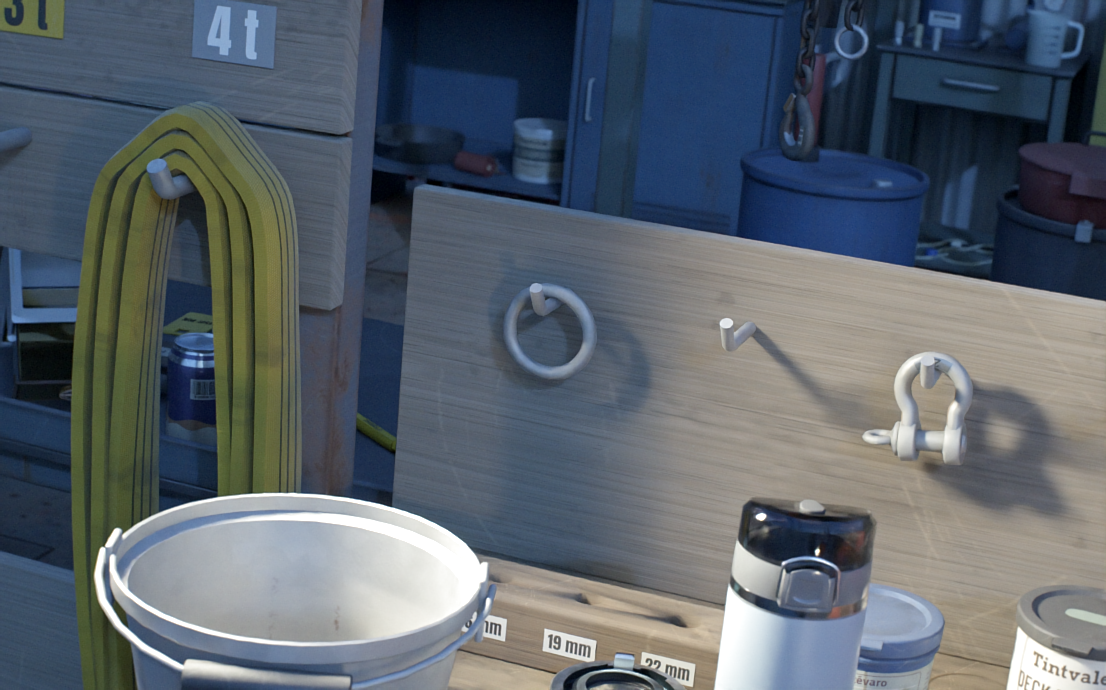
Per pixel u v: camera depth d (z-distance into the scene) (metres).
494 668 1.430
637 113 3.709
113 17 1.580
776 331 1.502
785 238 3.794
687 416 1.545
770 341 1.506
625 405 1.561
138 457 1.597
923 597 1.510
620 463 1.575
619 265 1.535
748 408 1.525
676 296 1.524
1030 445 1.452
